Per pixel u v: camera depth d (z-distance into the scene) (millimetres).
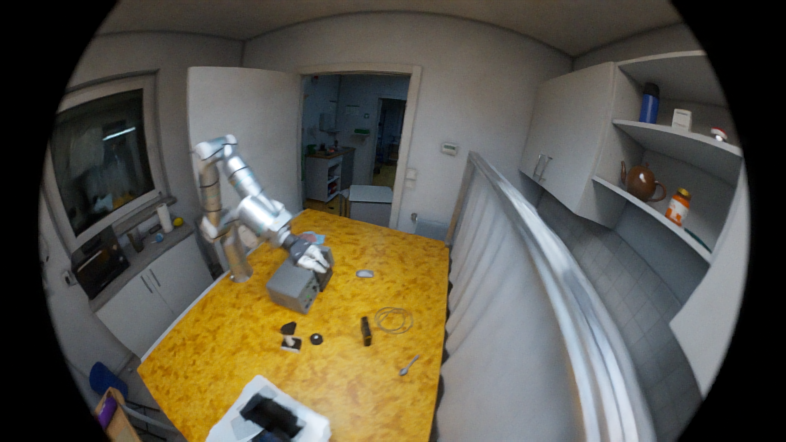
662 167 287
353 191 2082
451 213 1689
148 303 665
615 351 105
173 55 575
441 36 1031
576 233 898
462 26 950
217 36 865
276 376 573
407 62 1191
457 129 1364
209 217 665
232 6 539
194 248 1155
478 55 1045
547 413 152
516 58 972
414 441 441
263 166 1380
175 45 533
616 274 524
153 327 670
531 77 1010
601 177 519
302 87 1494
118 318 370
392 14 994
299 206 2073
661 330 202
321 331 819
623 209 540
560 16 458
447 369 665
